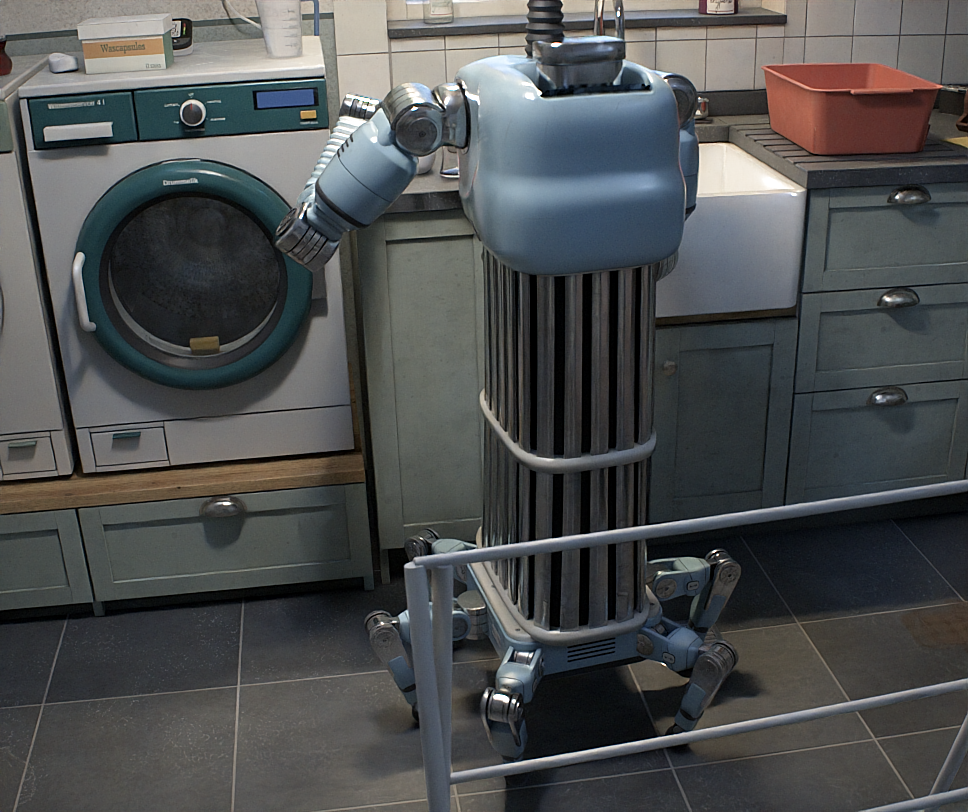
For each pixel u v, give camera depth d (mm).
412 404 2618
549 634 2089
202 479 2613
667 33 2962
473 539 2770
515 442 2018
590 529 2023
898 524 2983
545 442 1951
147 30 2344
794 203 2517
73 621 2694
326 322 2556
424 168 2532
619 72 1784
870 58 3060
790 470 2819
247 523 2657
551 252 1782
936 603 2659
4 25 2732
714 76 3024
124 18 2379
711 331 2640
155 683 2480
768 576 2789
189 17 2790
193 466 2671
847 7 2996
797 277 2602
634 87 1765
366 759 2252
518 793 2157
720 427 2752
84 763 2253
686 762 2217
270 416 2628
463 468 2700
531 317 1887
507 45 2919
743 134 2859
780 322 2655
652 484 2779
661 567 2359
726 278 2569
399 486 2686
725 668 2092
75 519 2584
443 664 958
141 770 2234
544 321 1864
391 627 2206
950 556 2837
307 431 2656
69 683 2483
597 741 2281
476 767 2224
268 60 2433
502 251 1818
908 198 2549
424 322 2544
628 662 2208
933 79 3107
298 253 2028
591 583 2063
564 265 1798
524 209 1757
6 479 2598
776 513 938
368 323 2518
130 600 2730
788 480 2829
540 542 905
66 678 2499
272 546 2690
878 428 2816
